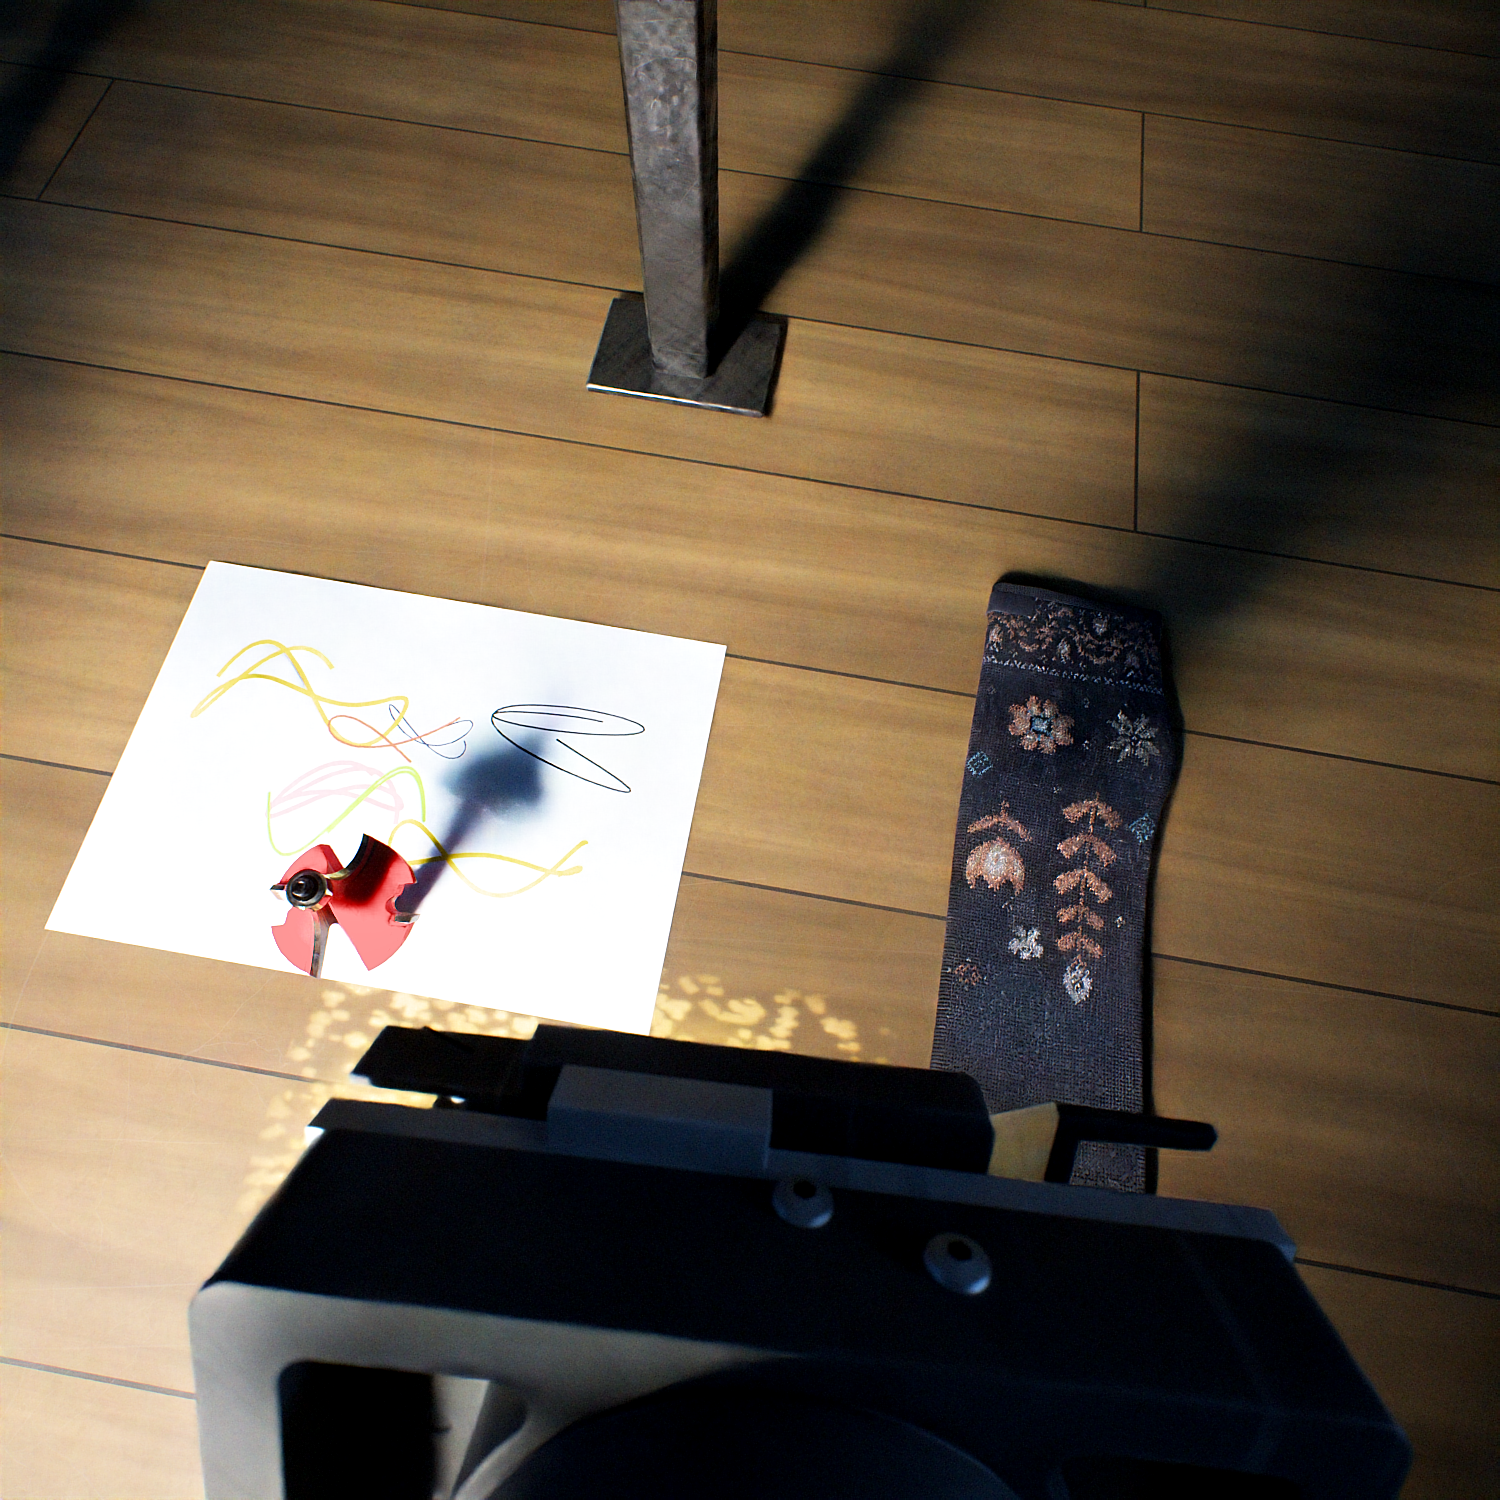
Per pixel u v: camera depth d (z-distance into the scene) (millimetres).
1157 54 531
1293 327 458
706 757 366
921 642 387
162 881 340
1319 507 419
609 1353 70
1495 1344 301
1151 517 414
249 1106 314
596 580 393
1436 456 432
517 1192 81
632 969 334
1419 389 447
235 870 342
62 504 398
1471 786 372
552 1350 70
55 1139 309
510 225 465
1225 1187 316
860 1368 69
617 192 476
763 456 419
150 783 353
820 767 366
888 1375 69
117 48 503
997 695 372
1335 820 365
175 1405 283
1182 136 506
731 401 422
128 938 332
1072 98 514
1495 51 542
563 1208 80
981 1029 325
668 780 361
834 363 440
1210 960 343
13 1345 287
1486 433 438
